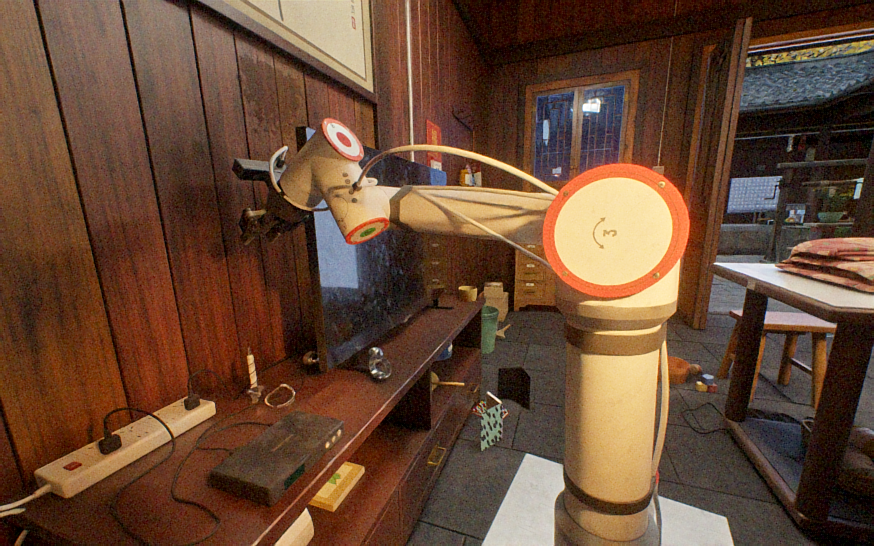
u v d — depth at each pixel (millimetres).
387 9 1614
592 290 328
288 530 702
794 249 1262
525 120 3516
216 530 479
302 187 594
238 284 951
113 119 671
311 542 756
